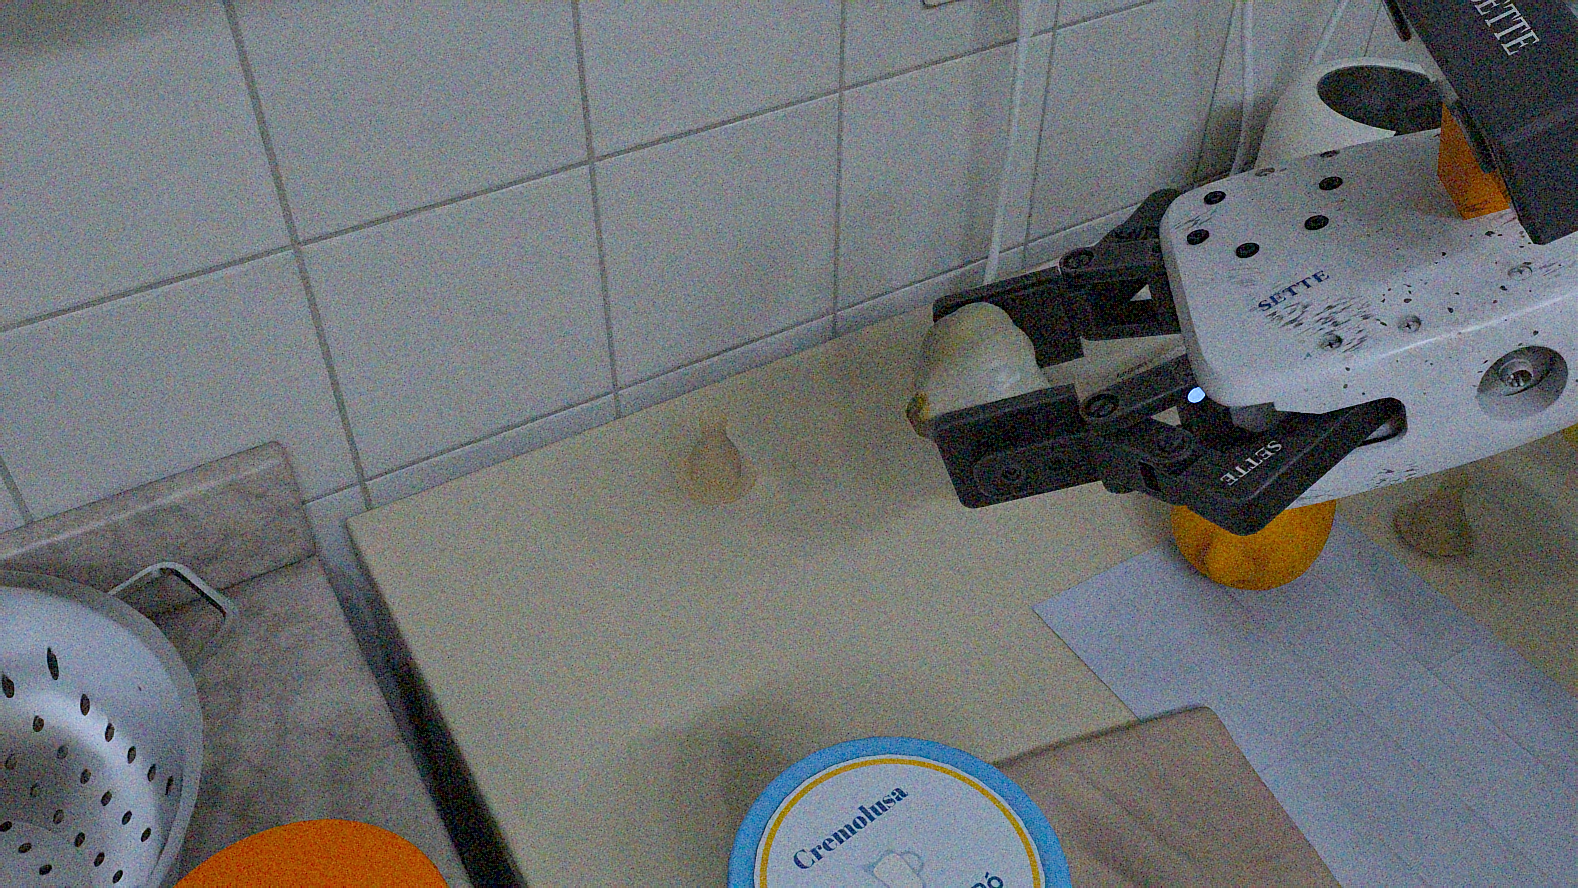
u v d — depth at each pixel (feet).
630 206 2.365
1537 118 0.894
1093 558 2.269
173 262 1.994
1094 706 2.041
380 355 2.273
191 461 2.200
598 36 2.145
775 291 2.663
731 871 1.370
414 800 1.994
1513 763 1.962
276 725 2.095
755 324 2.686
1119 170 2.999
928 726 2.013
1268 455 1.097
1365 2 3.114
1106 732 2.005
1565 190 0.919
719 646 2.127
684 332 2.600
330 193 2.061
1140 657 2.108
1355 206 1.191
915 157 2.654
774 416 2.542
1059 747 1.949
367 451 2.371
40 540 2.073
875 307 2.840
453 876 1.902
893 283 2.827
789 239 2.604
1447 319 1.066
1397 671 2.088
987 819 1.414
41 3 1.712
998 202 2.699
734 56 2.300
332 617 2.258
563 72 2.149
